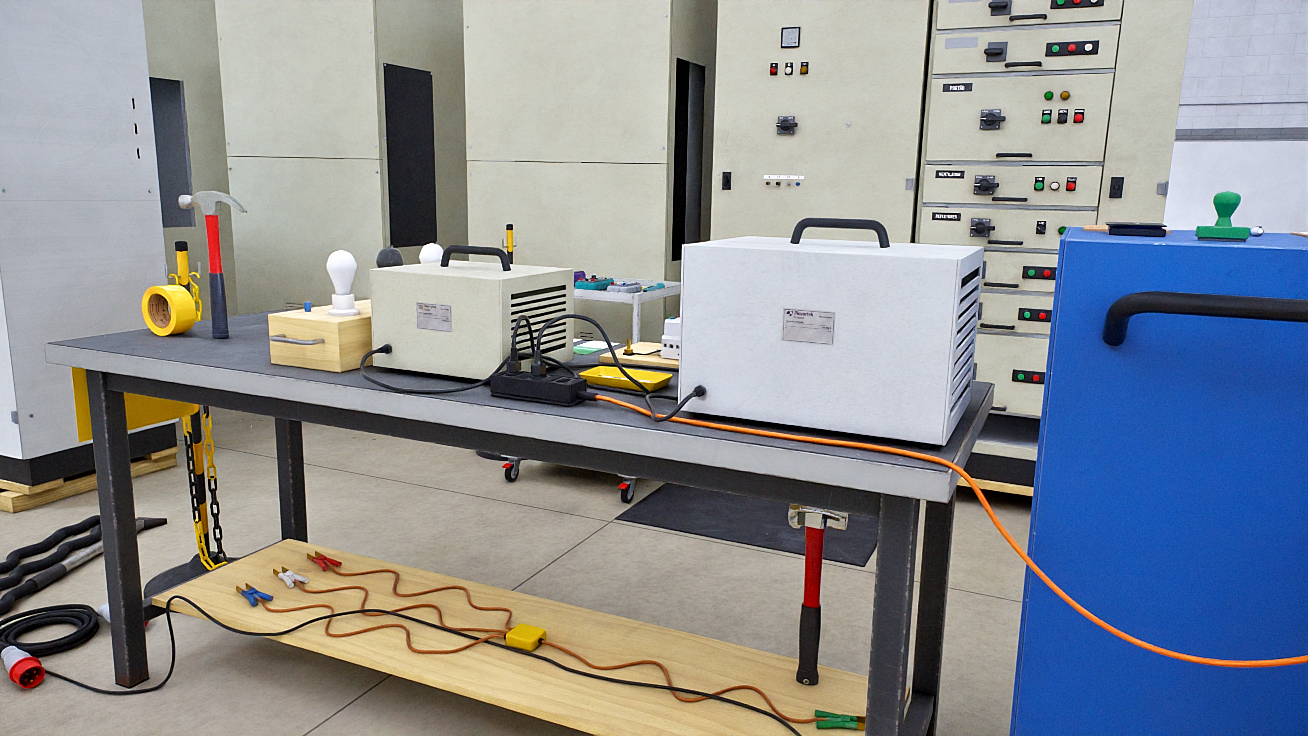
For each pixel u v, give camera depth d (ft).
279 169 15.172
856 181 11.295
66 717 6.728
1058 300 4.191
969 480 4.075
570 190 12.978
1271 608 4.046
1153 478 4.150
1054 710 4.507
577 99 12.694
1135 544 4.227
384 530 10.305
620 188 12.647
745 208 11.945
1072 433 4.258
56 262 10.647
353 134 14.415
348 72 14.252
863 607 8.688
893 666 4.484
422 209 15.308
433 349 5.609
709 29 13.159
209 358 6.145
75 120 10.689
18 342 10.363
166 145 18.188
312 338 5.830
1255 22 31.582
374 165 14.347
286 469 8.336
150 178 11.583
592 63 12.509
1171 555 4.173
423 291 5.567
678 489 11.846
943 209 10.930
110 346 6.481
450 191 15.942
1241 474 4.005
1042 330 10.699
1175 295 3.738
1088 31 10.011
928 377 4.293
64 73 10.532
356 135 14.394
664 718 5.693
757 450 4.414
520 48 12.932
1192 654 4.208
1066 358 4.215
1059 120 10.233
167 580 8.577
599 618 6.962
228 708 6.856
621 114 12.456
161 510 10.791
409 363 5.706
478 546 9.911
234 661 7.507
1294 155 31.708
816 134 11.404
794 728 5.623
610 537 10.237
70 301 10.834
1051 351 4.237
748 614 8.488
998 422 12.285
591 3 12.369
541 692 5.949
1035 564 4.427
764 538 10.276
